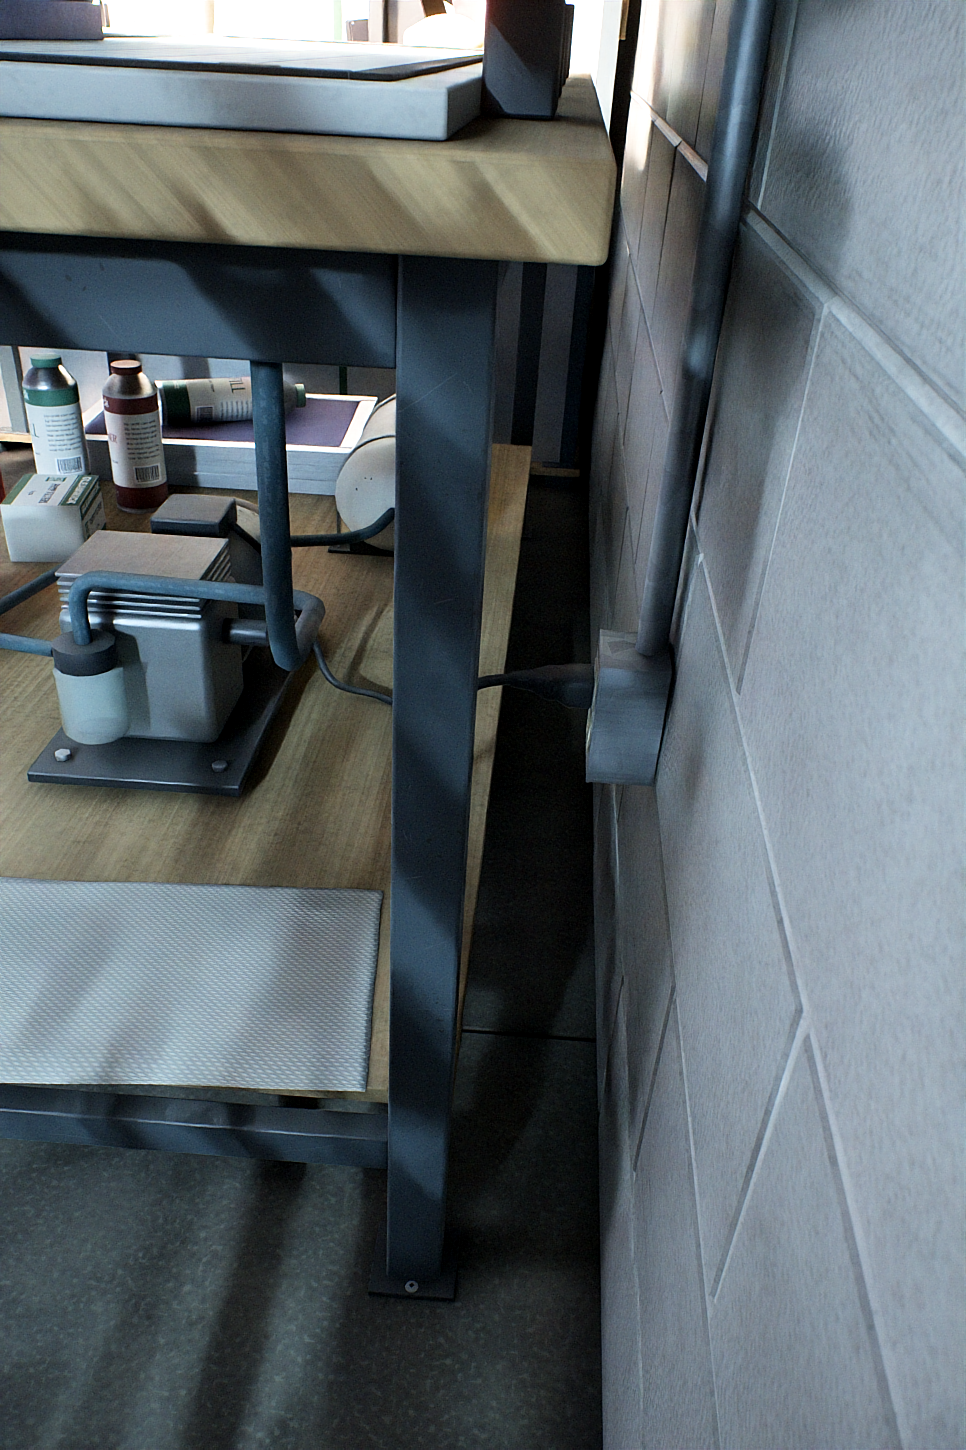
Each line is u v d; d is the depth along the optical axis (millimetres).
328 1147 823
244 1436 802
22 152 407
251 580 1228
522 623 1934
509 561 1678
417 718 596
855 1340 299
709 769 605
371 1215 956
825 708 385
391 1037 740
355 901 1006
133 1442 796
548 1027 1147
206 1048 855
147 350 503
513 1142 1026
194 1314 876
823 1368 323
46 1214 944
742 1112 456
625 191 2055
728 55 592
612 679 782
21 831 1074
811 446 440
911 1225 268
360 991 912
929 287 313
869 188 385
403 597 556
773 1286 384
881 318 357
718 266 646
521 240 414
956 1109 249
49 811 1103
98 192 413
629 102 2202
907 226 338
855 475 374
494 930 1268
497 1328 878
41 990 898
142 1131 826
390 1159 814
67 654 1021
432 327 482
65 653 1021
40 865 1032
